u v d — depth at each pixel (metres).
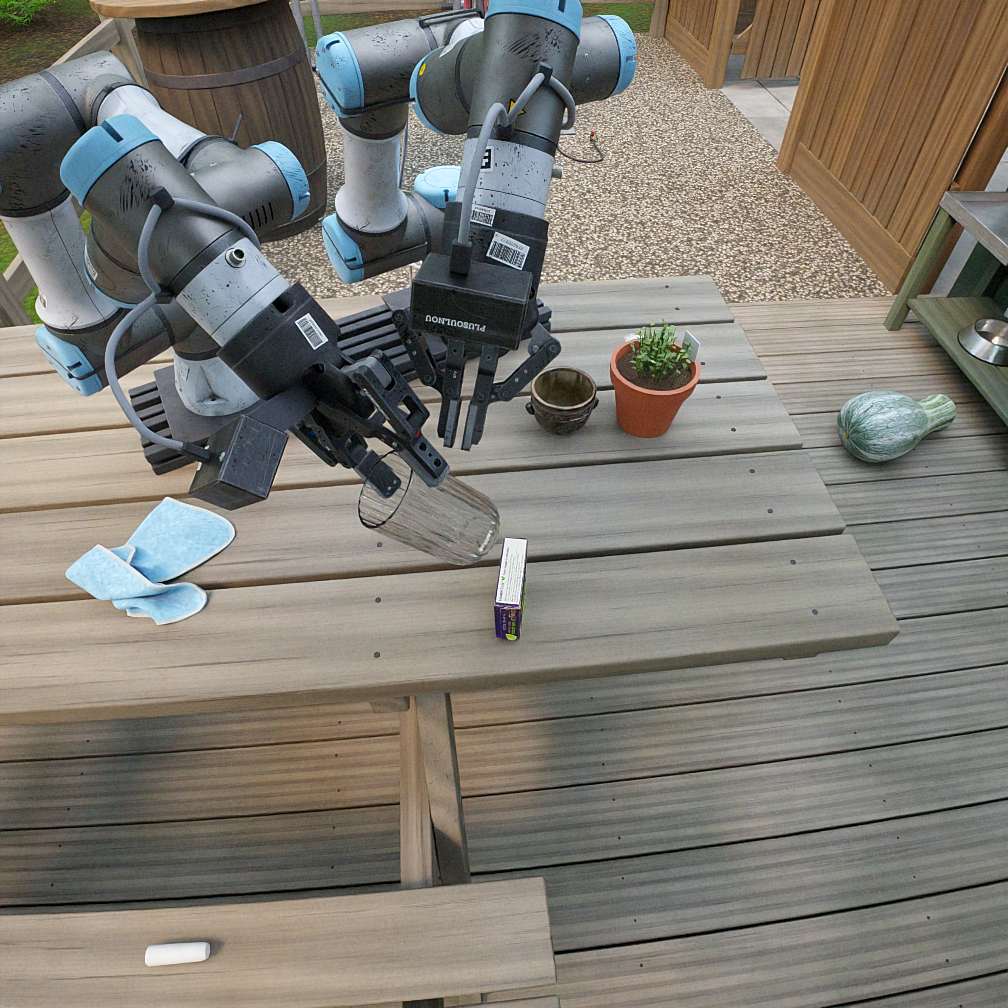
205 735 1.368
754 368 0.980
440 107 0.470
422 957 0.751
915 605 1.549
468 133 0.420
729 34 3.576
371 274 0.842
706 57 3.832
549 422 0.850
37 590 0.740
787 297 2.383
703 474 0.844
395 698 0.724
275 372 0.414
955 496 1.766
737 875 1.187
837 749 1.334
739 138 3.320
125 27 2.774
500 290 0.361
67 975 0.731
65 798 1.281
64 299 0.629
